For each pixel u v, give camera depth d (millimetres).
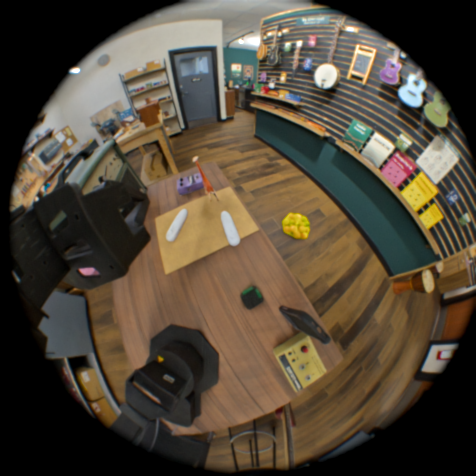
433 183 370
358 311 887
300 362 200
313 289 1014
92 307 737
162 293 305
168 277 329
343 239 1269
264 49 776
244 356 242
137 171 1824
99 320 695
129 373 515
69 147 865
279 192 1559
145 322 258
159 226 404
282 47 657
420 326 616
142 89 1222
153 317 269
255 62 3084
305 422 369
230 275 343
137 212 91
